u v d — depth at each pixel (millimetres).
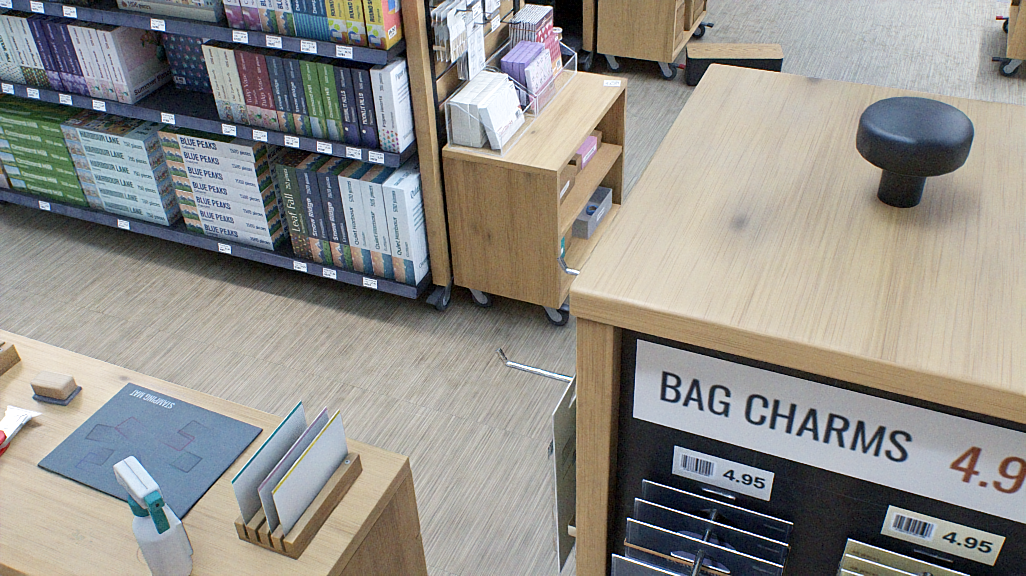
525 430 2516
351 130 2539
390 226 2687
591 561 630
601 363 521
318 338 2851
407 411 2589
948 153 501
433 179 2624
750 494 554
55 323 2957
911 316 465
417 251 2743
